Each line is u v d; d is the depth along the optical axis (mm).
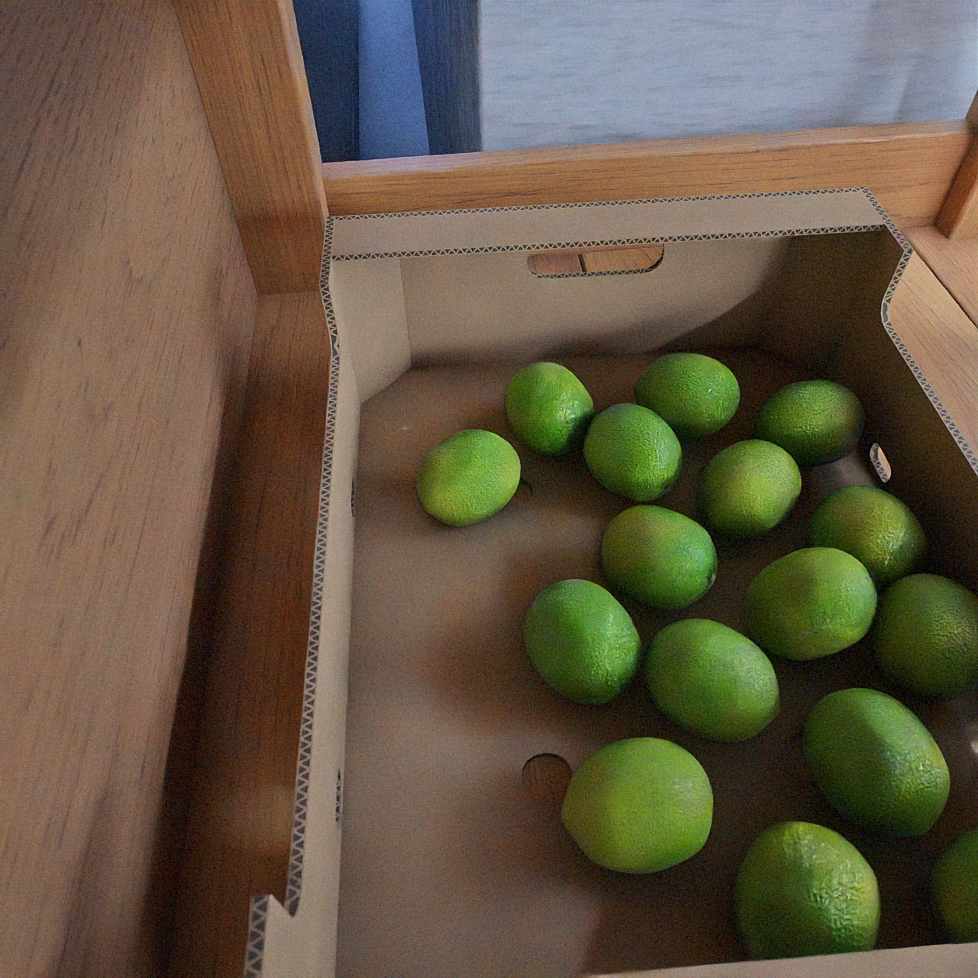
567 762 340
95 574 266
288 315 551
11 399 224
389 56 2921
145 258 343
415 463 454
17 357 229
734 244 455
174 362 369
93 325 283
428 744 347
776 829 291
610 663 328
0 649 207
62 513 247
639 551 360
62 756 233
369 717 355
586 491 438
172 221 385
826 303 463
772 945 264
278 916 218
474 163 537
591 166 543
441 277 458
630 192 561
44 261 251
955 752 340
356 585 401
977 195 567
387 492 440
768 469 386
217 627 391
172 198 389
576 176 547
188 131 428
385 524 426
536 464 452
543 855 316
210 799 337
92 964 240
